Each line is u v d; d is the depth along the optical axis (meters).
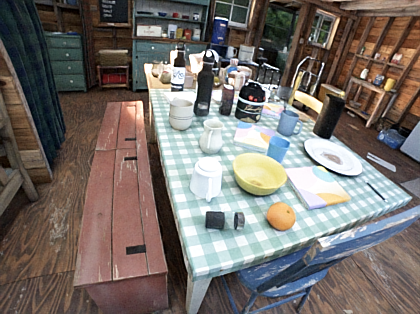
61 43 2.435
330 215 0.533
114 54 2.837
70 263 0.961
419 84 3.284
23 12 1.088
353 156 0.815
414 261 1.282
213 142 0.665
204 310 0.906
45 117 1.387
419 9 3.084
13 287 0.826
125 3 2.746
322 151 0.834
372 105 4.175
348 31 4.267
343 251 0.354
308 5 3.639
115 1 2.685
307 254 0.352
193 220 0.462
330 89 4.436
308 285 0.657
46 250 0.986
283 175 0.565
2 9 0.927
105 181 0.915
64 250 1.010
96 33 2.965
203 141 0.671
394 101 3.709
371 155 2.678
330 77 4.977
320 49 4.304
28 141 1.163
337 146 0.870
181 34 3.192
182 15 2.997
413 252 1.348
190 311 0.813
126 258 0.640
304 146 0.804
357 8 3.492
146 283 0.658
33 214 1.145
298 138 0.906
